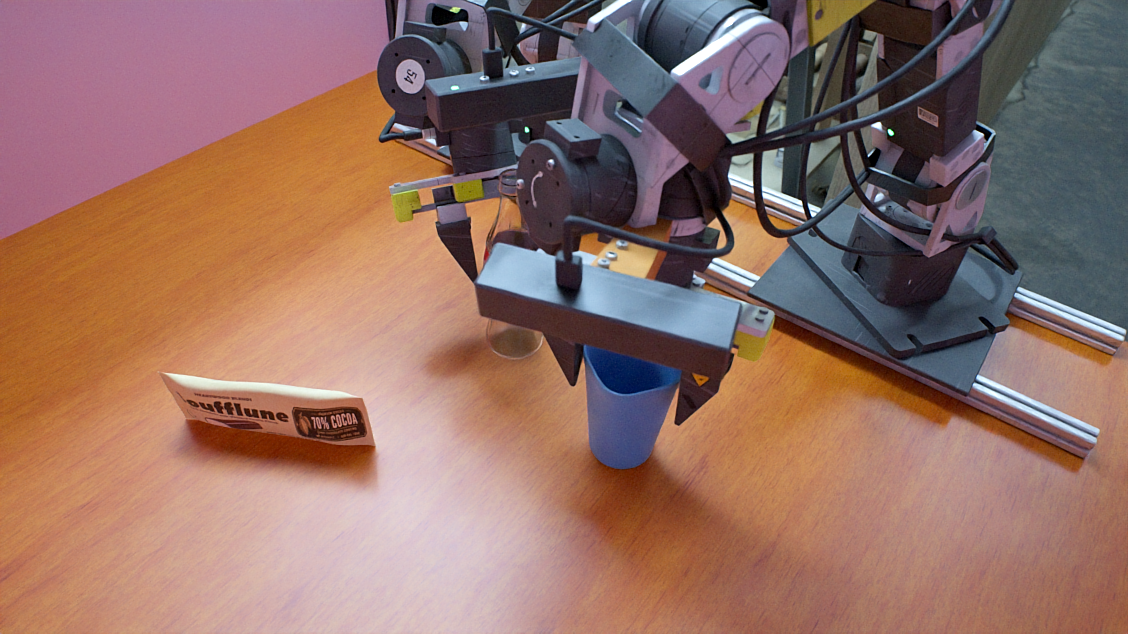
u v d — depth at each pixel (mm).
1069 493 595
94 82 793
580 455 607
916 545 556
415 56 544
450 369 671
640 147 413
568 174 397
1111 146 2727
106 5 769
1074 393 675
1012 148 2683
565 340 534
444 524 557
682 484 590
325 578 522
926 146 588
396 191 628
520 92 500
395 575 525
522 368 675
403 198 623
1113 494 595
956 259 682
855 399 661
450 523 557
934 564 545
